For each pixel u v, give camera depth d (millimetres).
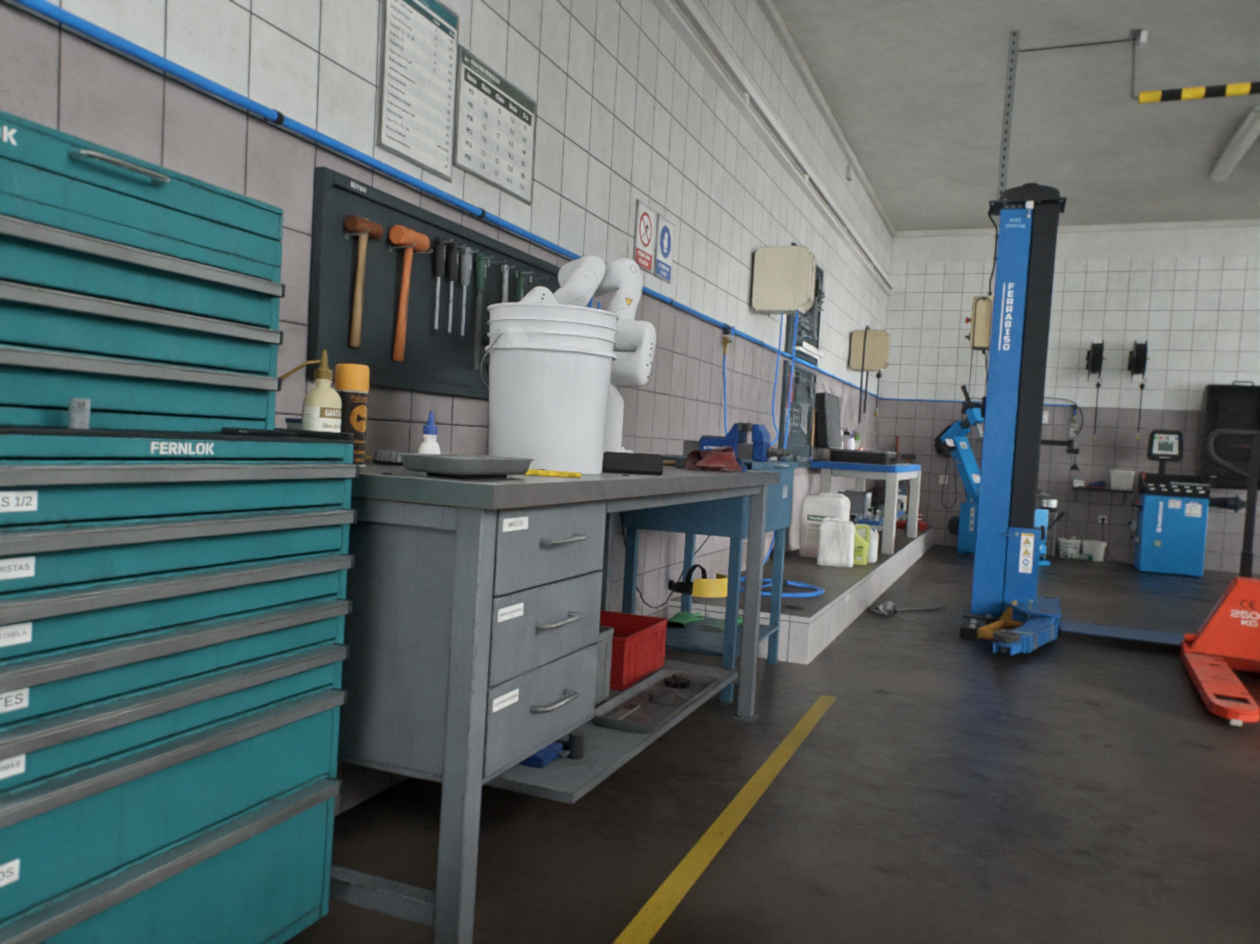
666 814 2490
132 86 1714
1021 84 6384
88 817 1156
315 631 1501
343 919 1882
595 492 1919
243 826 1353
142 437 1190
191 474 1220
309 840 1525
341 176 2183
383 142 2346
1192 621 6263
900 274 10739
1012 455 5476
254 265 1519
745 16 5060
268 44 1999
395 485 1619
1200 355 9681
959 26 5581
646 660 3210
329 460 1555
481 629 1608
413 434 2554
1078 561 9687
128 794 1205
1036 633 4868
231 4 1905
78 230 1242
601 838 2319
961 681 4173
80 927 1159
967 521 9657
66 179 1224
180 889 1293
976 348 5634
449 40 2576
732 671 3373
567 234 3315
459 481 1580
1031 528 5460
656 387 4217
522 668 1770
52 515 1085
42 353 1173
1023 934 1988
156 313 1317
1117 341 9949
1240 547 9574
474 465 1657
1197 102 6562
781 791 2706
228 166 1920
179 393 1397
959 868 2280
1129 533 9927
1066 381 10127
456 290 2670
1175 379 9762
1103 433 10005
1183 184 8432
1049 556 10023
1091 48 5794
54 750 1109
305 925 1538
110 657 1131
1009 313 5474
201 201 1417
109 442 1149
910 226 10446
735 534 3562
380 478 1630
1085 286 10054
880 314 10360
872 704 3698
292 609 1434
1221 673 4286
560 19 3167
